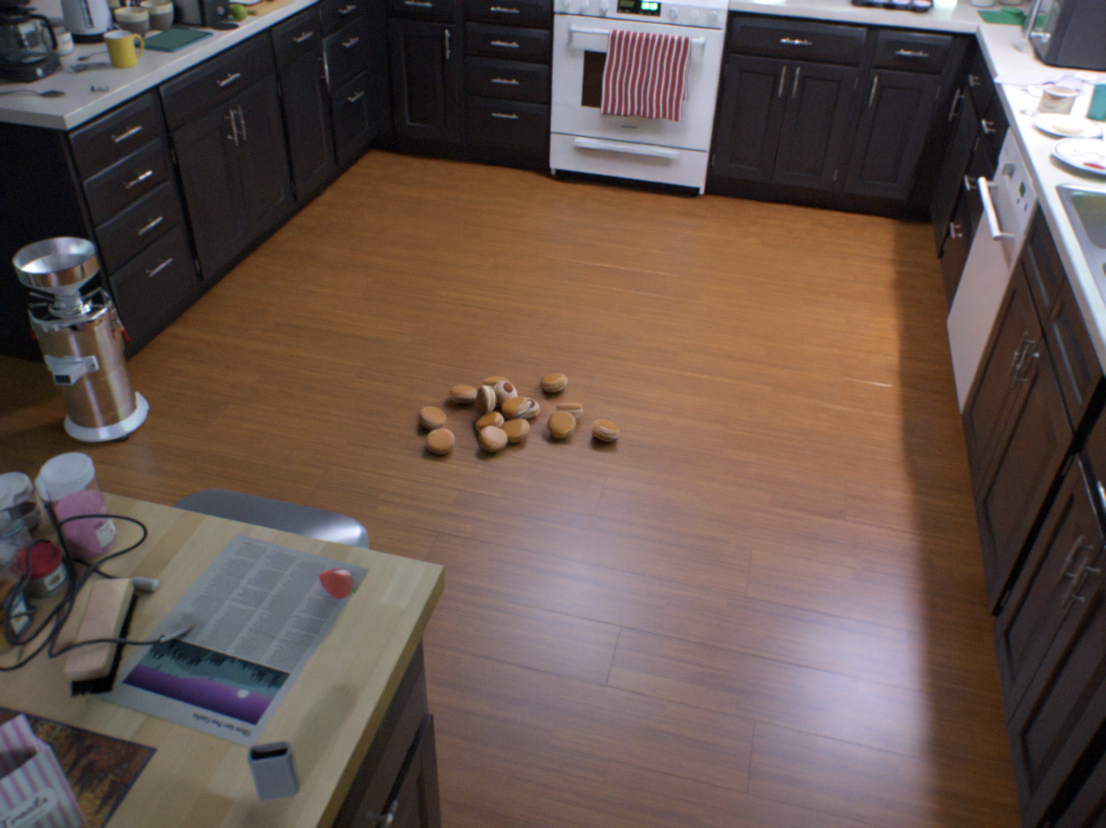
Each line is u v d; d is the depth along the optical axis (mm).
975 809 2048
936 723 2222
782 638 2412
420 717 1373
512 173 4771
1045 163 2622
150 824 1001
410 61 4552
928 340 3603
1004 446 2462
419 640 1262
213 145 3428
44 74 2914
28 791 920
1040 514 2117
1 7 2819
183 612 1233
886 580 2587
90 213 2886
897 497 2866
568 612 2459
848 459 3006
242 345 3425
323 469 2886
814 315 3727
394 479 2860
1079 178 2541
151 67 3049
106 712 1110
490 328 3573
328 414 3110
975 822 2024
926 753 2156
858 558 2652
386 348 3439
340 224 4243
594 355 3446
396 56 4553
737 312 3727
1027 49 3548
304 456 2933
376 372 3314
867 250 4201
